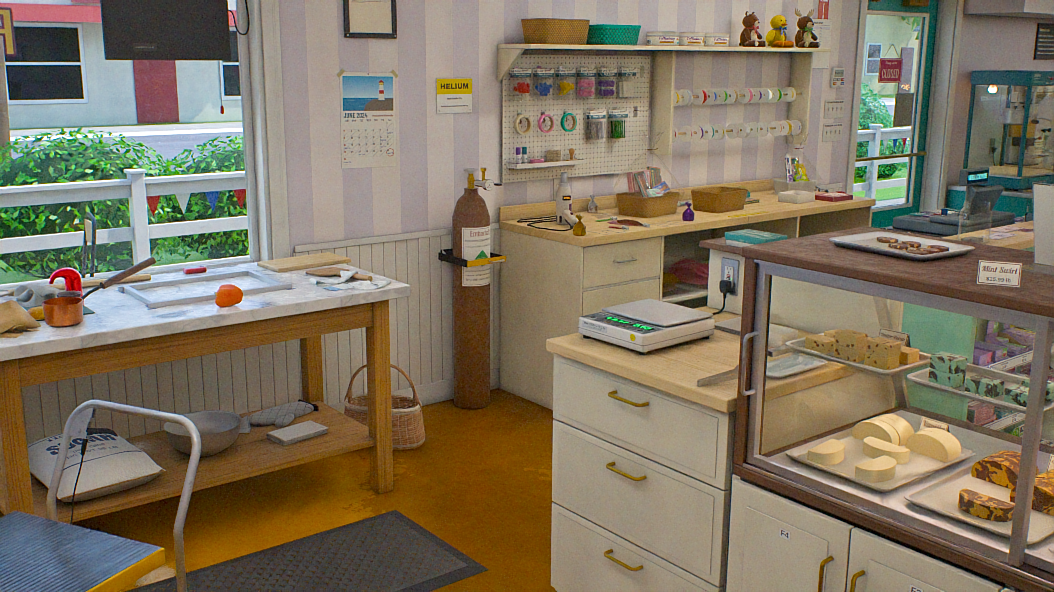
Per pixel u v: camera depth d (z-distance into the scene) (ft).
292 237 14.940
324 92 14.838
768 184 21.219
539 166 17.066
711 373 8.794
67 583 6.985
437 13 15.758
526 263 16.745
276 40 14.030
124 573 7.173
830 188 22.652
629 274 16.405
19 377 10.483
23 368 10.515
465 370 16.567
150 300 11.795
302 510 13.009
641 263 16.527
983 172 12.965
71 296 11.228
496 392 17.591
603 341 9.748
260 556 11.732
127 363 11.165
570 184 18.034
